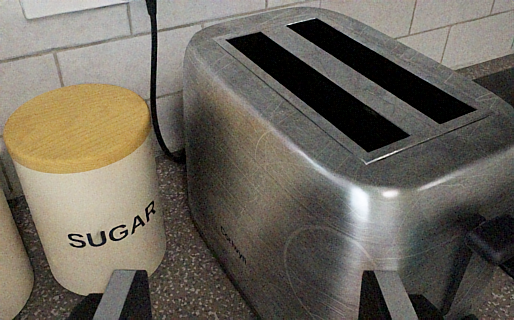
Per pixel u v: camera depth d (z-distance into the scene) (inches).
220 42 15.46
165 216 20.17
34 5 17.02
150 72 20.85
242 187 14.01
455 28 28.00
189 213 20.30
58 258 16.19
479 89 13.32
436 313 4.08
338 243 11.06
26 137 14.29
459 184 10.72
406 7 25.43
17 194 21.04
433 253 11.21
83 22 18.46
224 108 13.75
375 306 4.04
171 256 18.53
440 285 12.25
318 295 12.32
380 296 4.04
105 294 4.10
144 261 17.05
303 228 11.77
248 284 15.84
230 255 16.53
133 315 4.03
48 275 17.84
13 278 15.89
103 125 14.76
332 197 10.72
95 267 16.10
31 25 17.69
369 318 4.25
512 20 29.93
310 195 11.19
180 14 20.03
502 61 30.70
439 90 13.33
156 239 17.31
